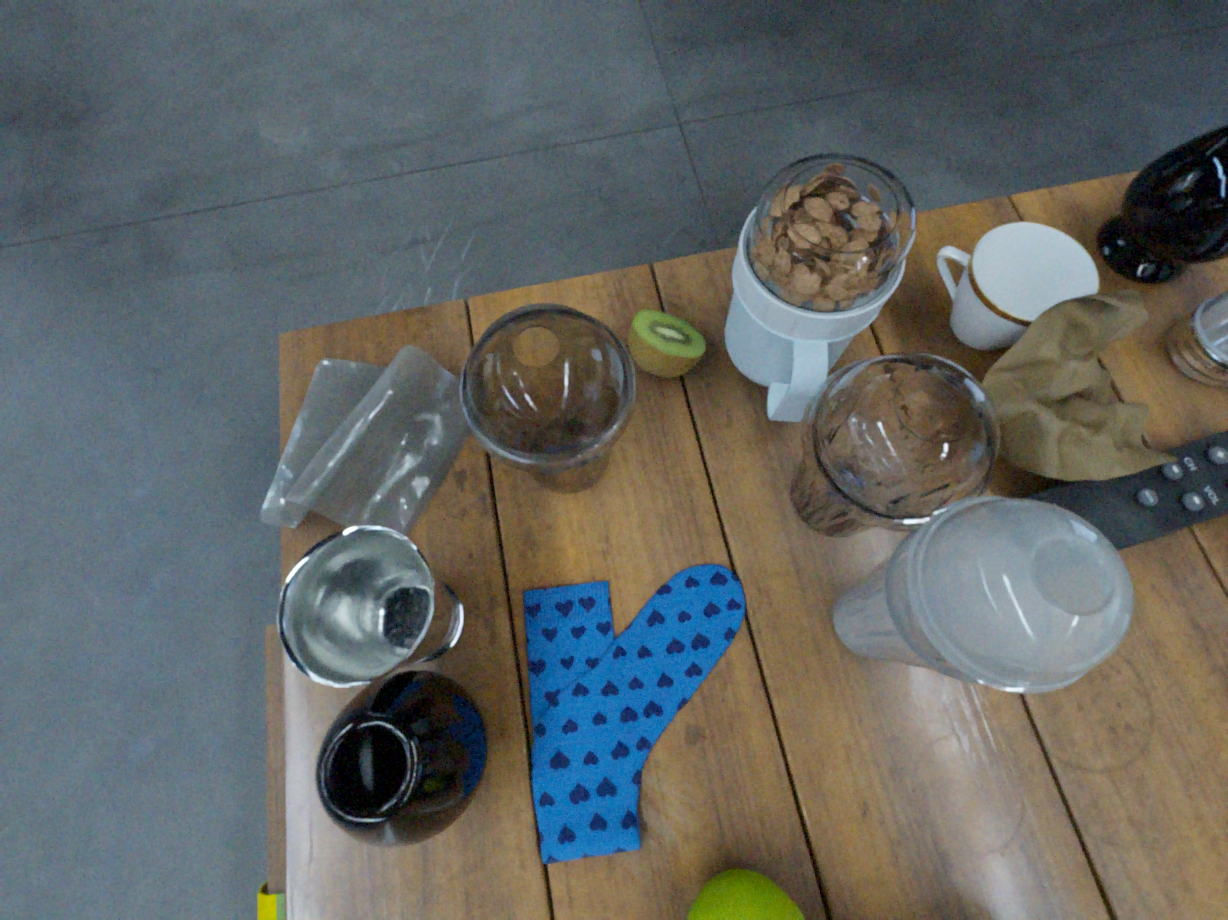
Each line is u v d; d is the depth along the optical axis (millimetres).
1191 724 367
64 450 1292
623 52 1641
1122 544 384
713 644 391
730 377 459
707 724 377
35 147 1600
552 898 349
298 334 486
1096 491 396
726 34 1651
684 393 458
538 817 358
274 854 624
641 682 385
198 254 1459
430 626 327
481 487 436
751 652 391
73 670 1135
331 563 329
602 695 381
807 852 352
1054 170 1452
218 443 1285
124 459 1280
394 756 351
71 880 1017
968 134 1499
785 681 384
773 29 1651
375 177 1522
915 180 1457
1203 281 472
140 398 1329
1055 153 1469
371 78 1642
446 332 481
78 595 1183
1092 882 342
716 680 386
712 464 435
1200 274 475
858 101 1550
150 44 1721
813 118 1536
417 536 425
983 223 499
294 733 384
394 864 357
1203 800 353
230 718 1096
